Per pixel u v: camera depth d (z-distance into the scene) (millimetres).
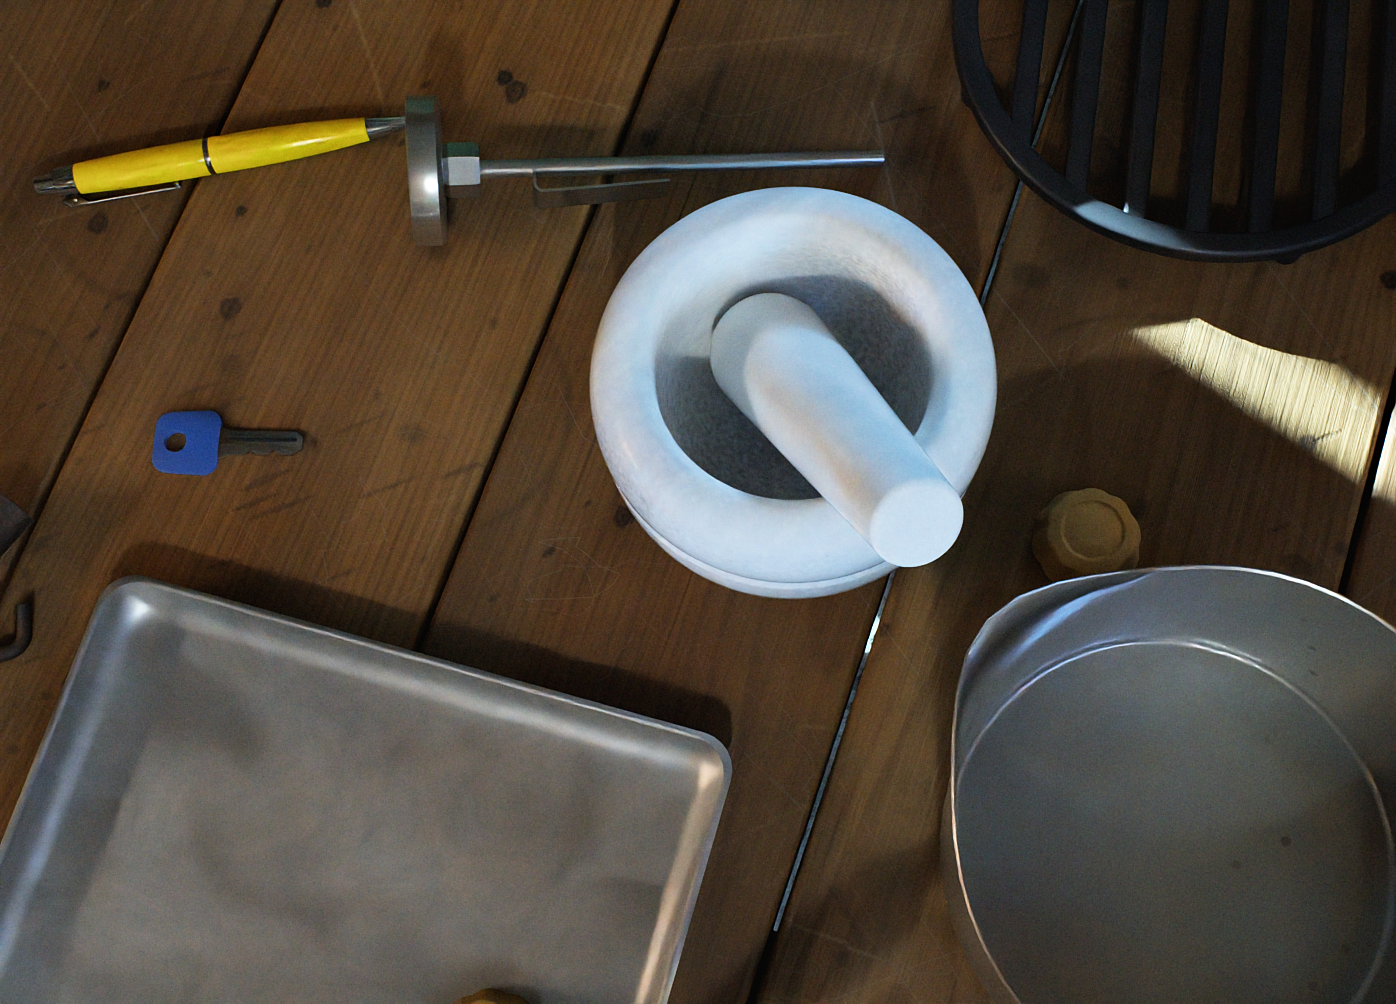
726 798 541
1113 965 516
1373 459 574
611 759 542
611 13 622
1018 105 586
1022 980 515
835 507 449
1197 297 583
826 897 531
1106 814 528
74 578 569
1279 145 597
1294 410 570
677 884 528
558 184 604
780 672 552
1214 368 575
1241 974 514
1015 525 563
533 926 528
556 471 574
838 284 532
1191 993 513
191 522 573
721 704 549
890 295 516
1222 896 520
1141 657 542
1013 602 467
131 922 533
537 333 589
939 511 427
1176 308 582
